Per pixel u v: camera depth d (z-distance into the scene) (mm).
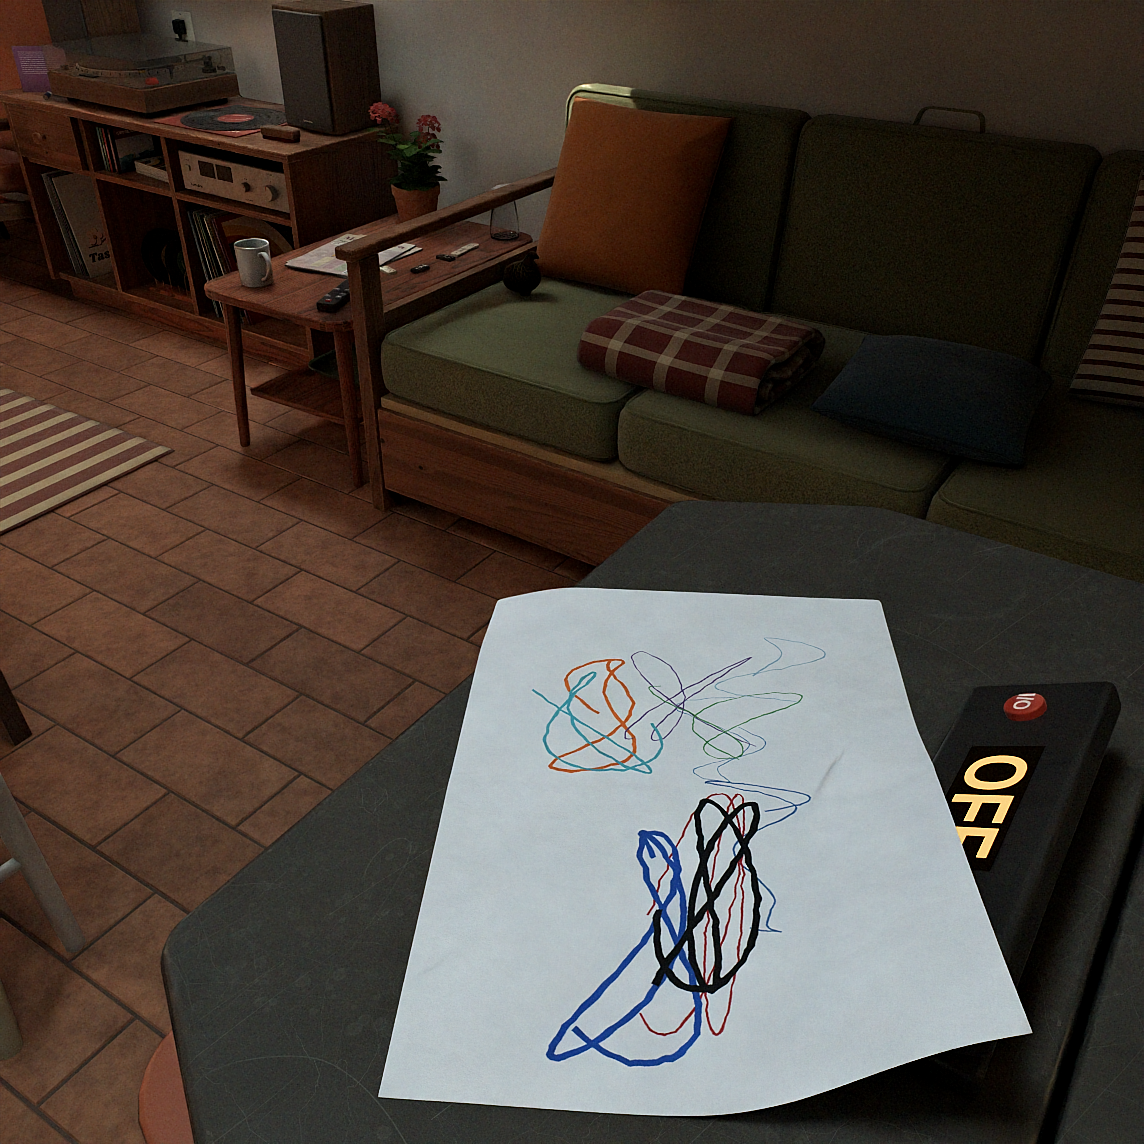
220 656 2131
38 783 1846
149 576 2358
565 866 439
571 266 2574
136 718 1981
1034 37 2213
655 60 2669
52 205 3574
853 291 2417
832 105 2486
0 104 3716
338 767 1880
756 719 514
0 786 1369
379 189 3149
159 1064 407
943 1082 362
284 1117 355
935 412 1867
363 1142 348
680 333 2098
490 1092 361
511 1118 355
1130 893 435
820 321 2485
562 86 2840
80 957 1564
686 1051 373
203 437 2901
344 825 457
